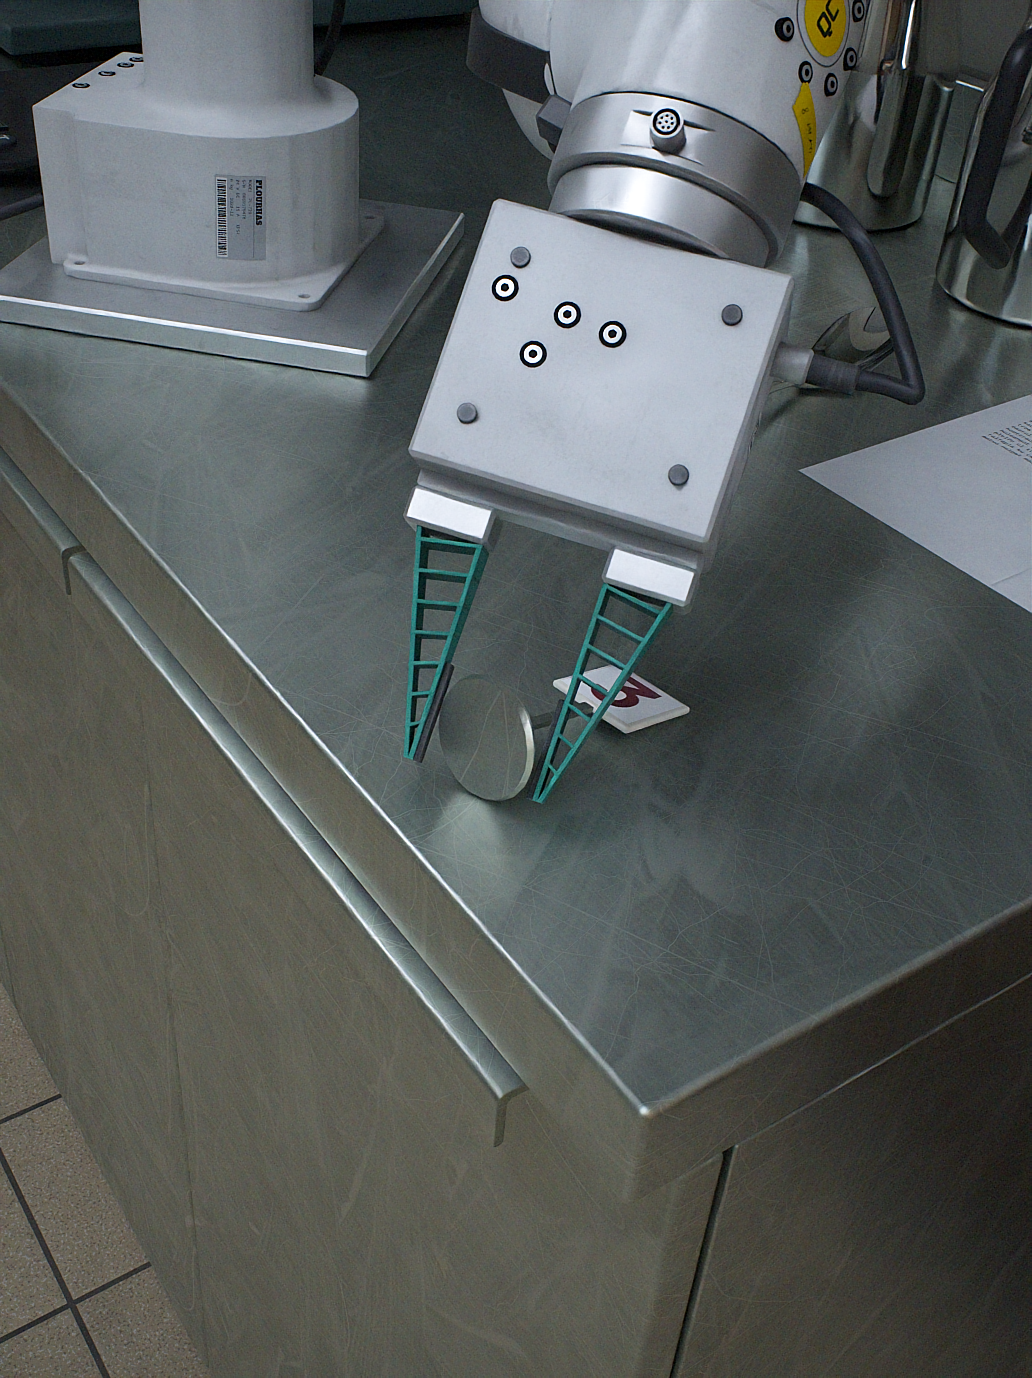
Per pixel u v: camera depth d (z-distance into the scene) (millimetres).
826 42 451
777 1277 492
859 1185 490
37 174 878
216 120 693
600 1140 398
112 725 762
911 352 460
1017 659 546
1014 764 497
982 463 667
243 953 690
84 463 616
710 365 441
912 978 423
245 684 521
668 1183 416
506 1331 554
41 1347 1187
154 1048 905
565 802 467
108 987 963
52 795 930
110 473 610
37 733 913
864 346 736
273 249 718
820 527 613
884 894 443
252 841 630
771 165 446
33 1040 1288
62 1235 1265
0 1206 1283
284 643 524
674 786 476
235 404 666
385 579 561
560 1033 398
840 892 443
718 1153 412
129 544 582
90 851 889
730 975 414
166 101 699
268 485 611
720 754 491
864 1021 420
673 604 454
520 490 450
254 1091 746
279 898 623
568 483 443
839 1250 513
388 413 669
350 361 690
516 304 451
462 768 466
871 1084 449
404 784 469
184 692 572
